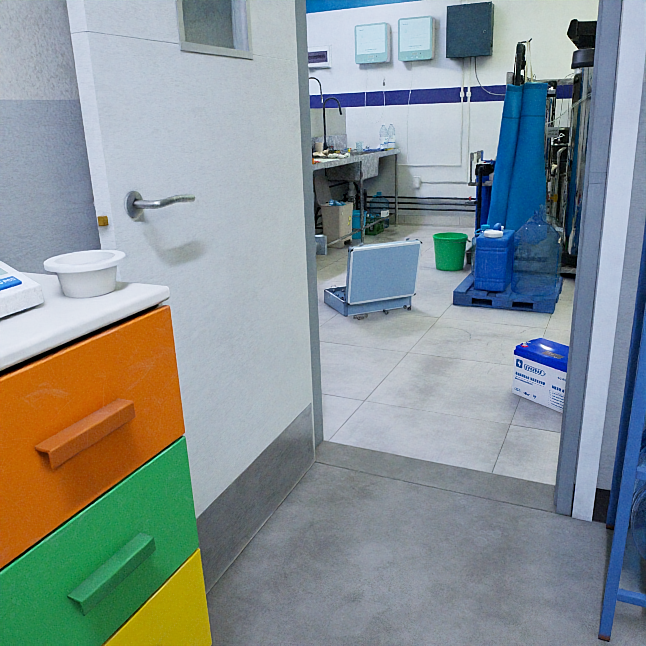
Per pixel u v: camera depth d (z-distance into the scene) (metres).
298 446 2.009
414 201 6.611
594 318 1.616
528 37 5.671
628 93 1.429
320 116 6.107
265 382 1.757
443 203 6.445
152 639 0.946
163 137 1.245
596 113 1.478
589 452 1.730
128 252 1.182
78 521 0.783
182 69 1.279
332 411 2.540
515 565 1.632
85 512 0.792
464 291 3.829
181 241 1.333
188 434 1.425
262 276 1.683
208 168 1.400
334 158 5.397
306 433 2.060
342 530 1.804
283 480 1.926
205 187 1.397
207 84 1.365
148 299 0.862
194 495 1.471
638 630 1.404
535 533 1.753
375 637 1.424
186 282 1.364
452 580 1.590
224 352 1.538
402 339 3.319
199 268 1.405
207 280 1.440
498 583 1.572
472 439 2.277
